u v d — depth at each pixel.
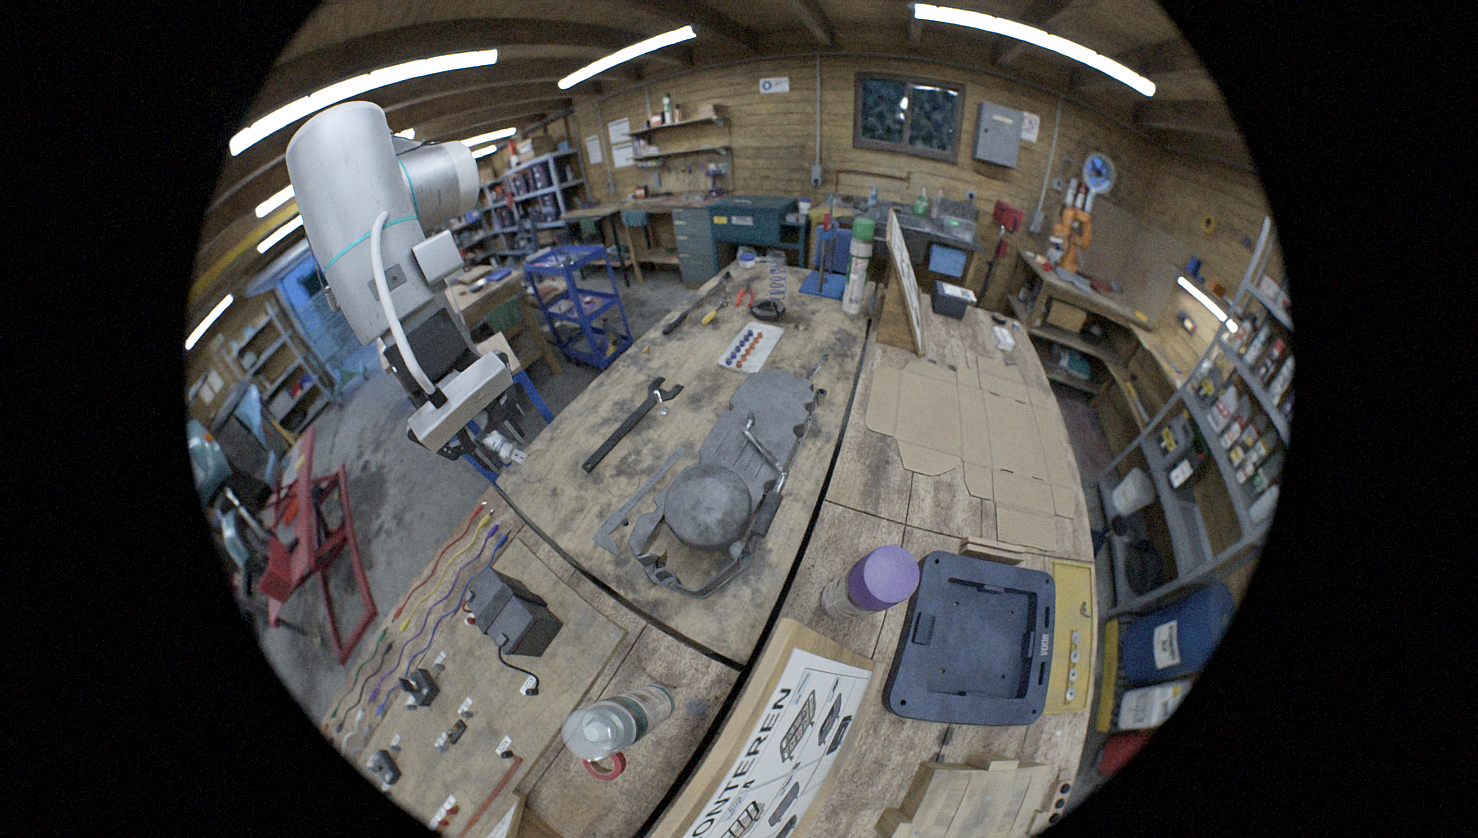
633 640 0.312
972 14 0.518
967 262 1.978
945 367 0.698
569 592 0.345
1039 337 1.917
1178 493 0.421
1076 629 0.190
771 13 1.149
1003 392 0.608
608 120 2.471
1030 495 0.402
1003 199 1.543
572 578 0.377
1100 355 1.244
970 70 1.097
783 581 0.379
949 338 0.792
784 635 0.127
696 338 0.848
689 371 0.744
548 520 0.452
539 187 2.929
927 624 0.269
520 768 0.116
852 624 0.318
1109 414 1.257
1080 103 0.765
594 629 0.307
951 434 0.540
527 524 0.442
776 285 1.072
